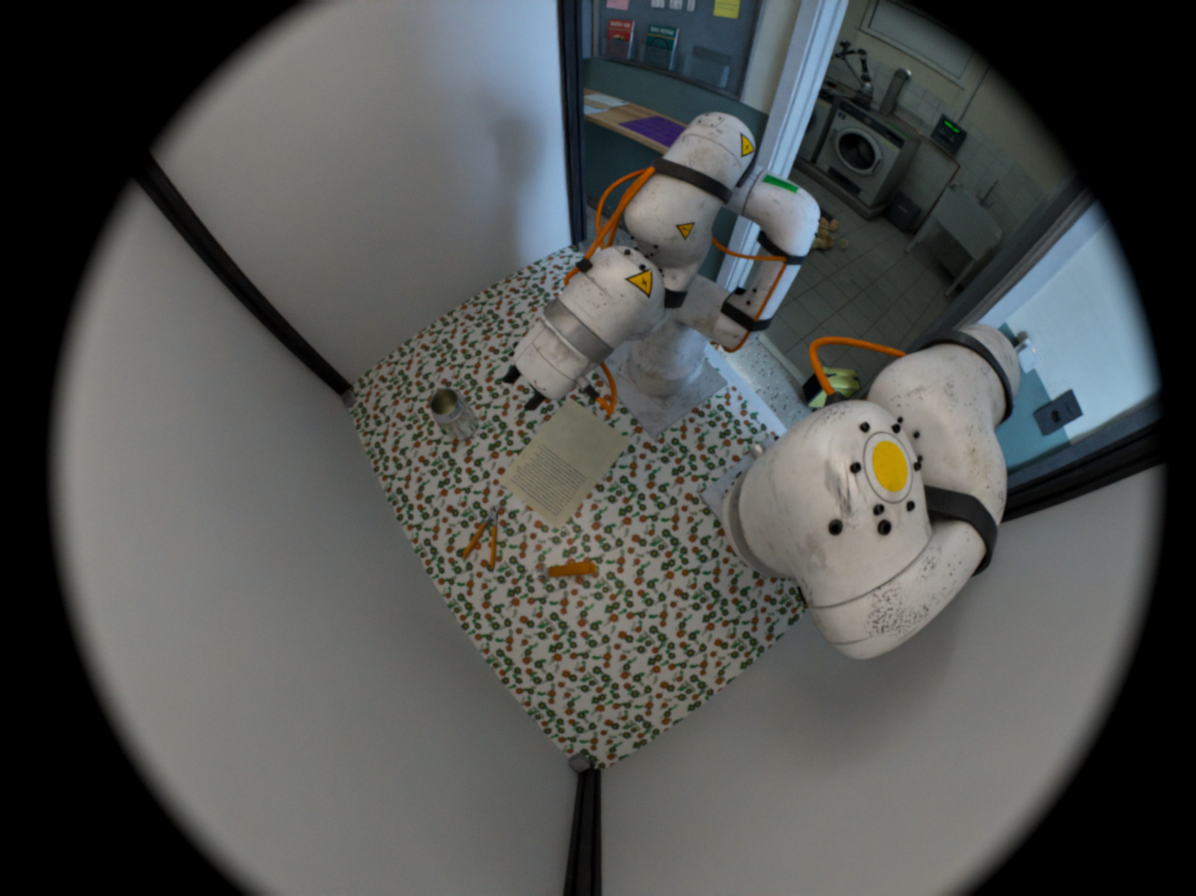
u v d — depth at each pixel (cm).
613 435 75.0
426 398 76.9
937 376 15.1
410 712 31.9
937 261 218.8
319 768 15.0
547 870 23.9
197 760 5.9
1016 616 17.9
